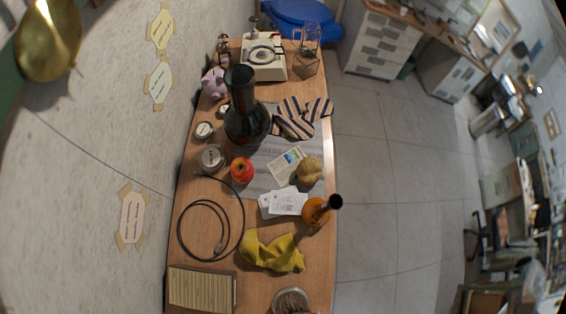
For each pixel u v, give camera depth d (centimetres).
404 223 131.5
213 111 65.8
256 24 199.8
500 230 70.6
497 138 168.8
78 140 19.4
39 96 10.3
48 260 10.8
